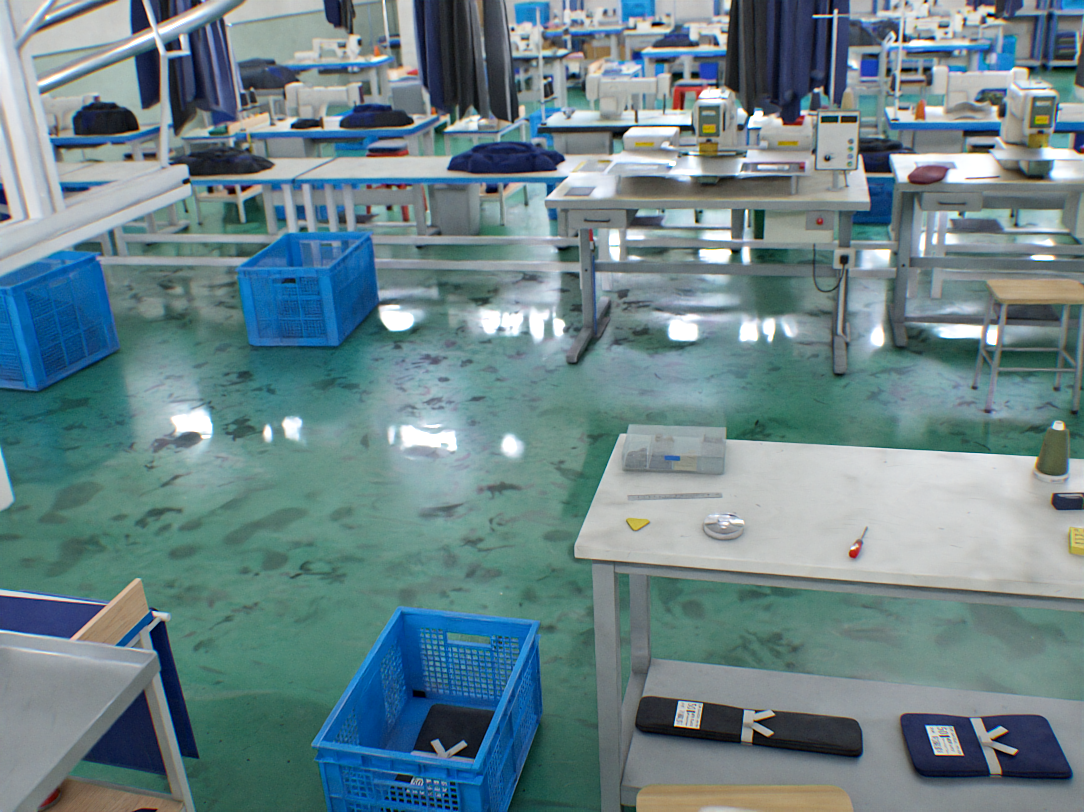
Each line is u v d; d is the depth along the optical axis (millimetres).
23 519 3597
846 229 4502
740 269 4741
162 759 2100
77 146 7248
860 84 8999
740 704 2235
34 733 1065
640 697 2293
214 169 6036
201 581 3173
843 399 4155
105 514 3601
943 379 4279
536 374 4577
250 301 5027
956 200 4268
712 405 4171
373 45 14989
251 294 5000
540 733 2476
